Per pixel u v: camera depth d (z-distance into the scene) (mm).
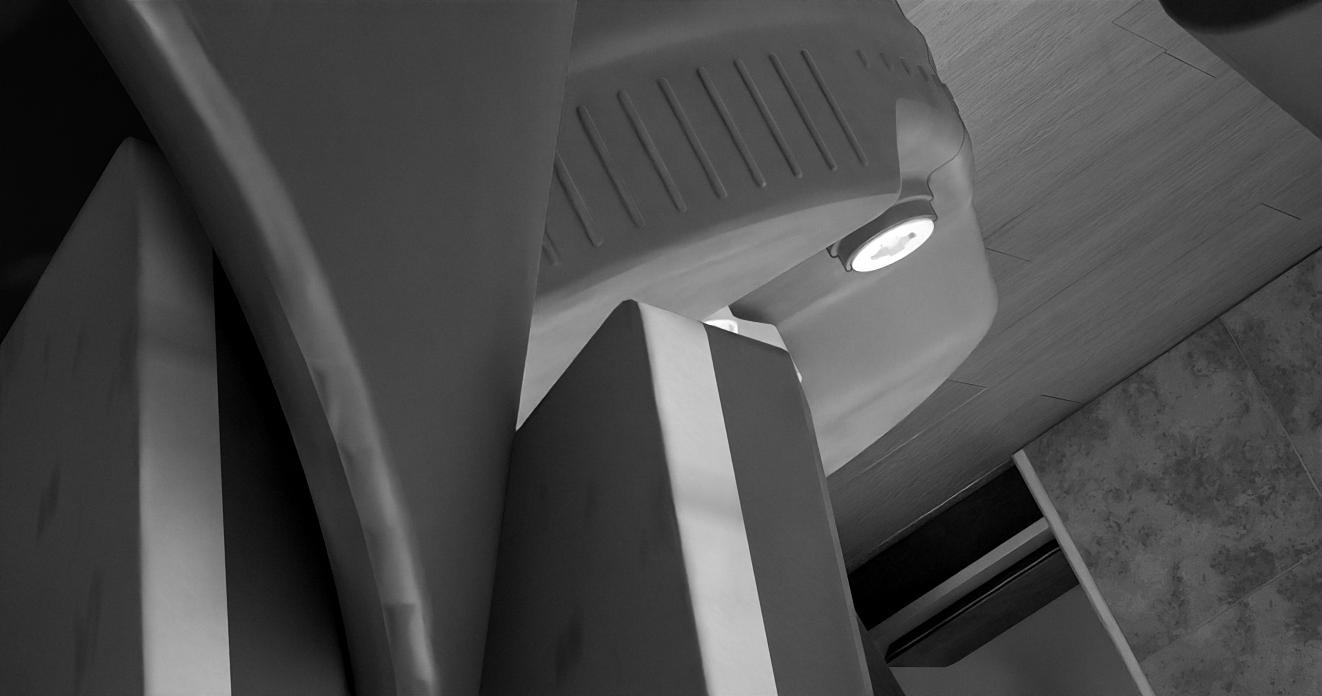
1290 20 286
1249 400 3991
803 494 127
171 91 95
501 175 128
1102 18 2965
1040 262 3508
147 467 109
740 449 127
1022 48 2939
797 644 120
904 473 3984
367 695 106
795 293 1271
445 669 108
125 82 95
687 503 123
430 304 111
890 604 4254
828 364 1299
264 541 110
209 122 95
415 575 104
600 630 125
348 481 102
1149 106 3232
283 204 97
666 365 128
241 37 98
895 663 4300
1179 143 3373
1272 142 3517
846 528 4083
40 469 120
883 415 1334
